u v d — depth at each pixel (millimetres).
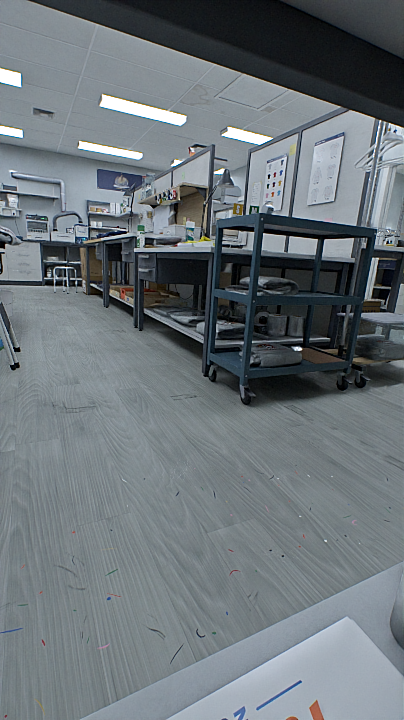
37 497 993
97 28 3204
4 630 640
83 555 810
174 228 3362
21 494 1001
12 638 628
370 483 1152
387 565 833
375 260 4836
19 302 4753
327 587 766
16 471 1104
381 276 6542
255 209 1817
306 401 1829
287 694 394
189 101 4560
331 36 288
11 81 4165
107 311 4428
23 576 749
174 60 3646
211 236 3659
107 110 4994
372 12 270
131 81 4133
